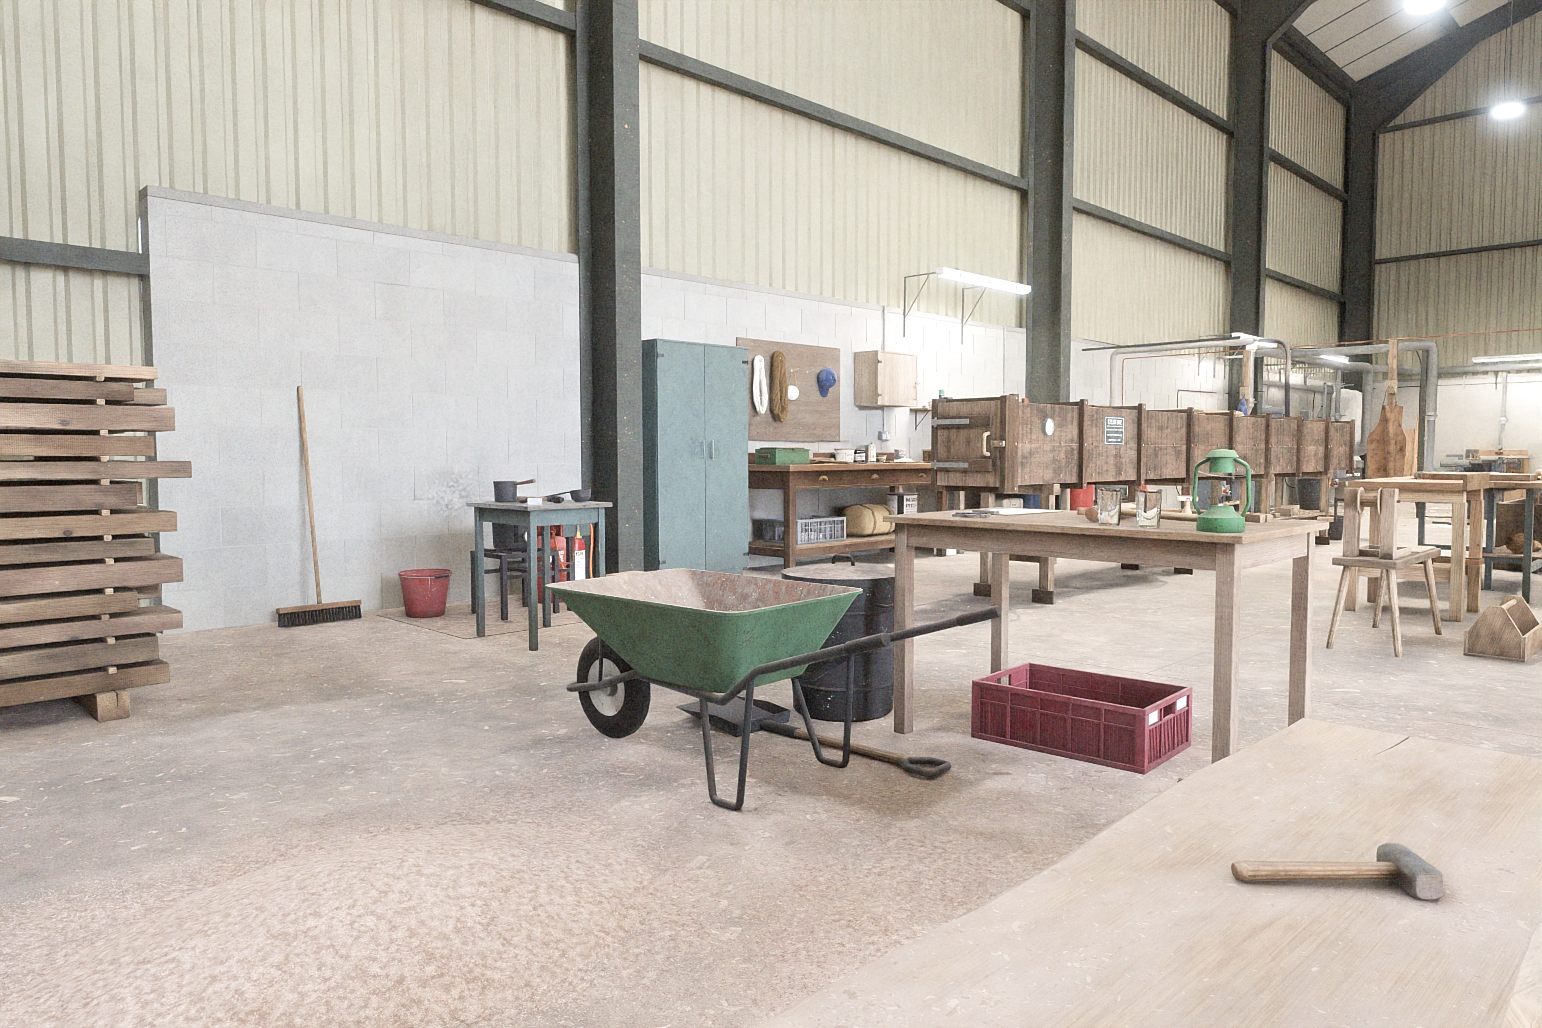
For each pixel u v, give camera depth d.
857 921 2.069
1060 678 3.592
